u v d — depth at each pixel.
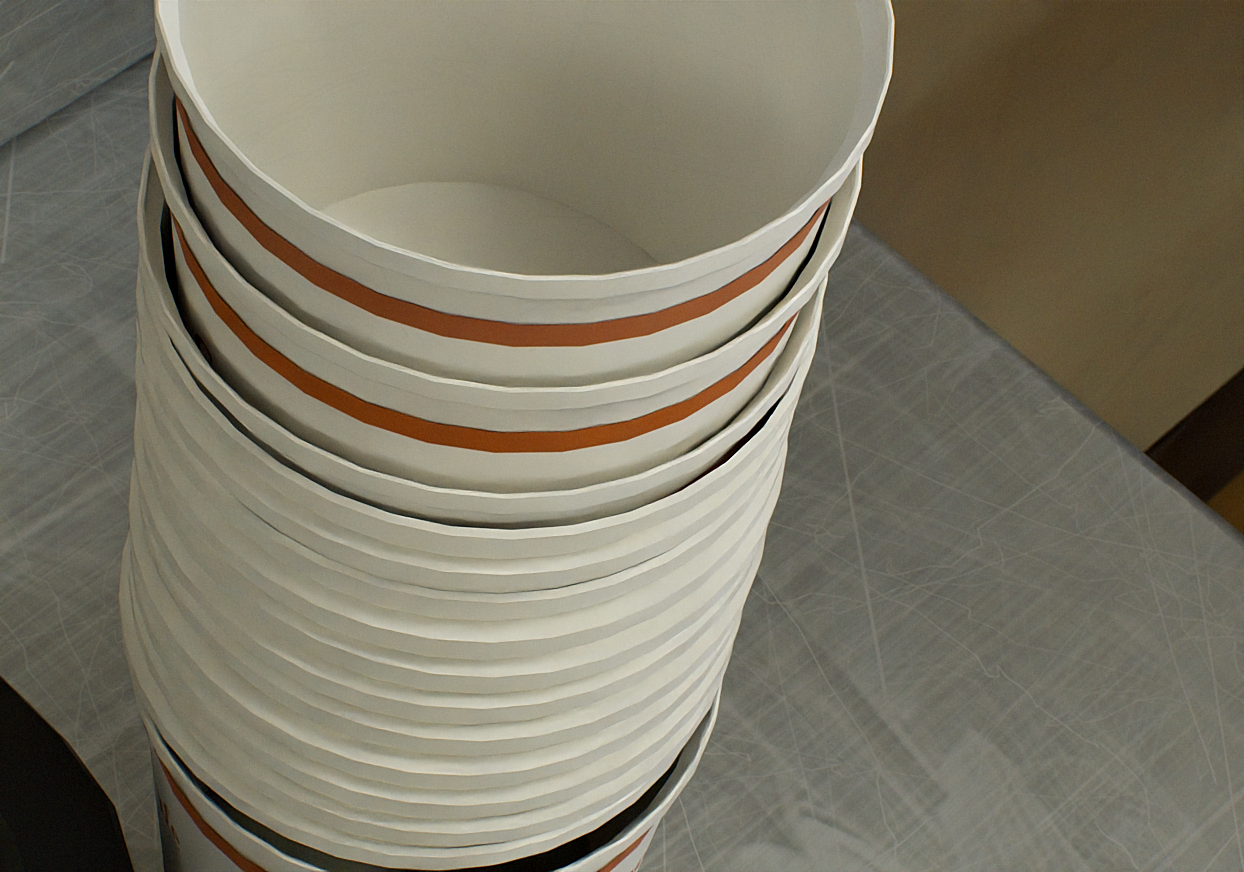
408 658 0.508
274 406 0.482
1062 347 1.556
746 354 0.477
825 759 0.684
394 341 0.457
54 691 0.671
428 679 0.509
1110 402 1.670
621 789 0.550
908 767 0.685
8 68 0.727
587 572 0.492
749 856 0.669
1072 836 0.681
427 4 0.527
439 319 0.451
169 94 0.485
